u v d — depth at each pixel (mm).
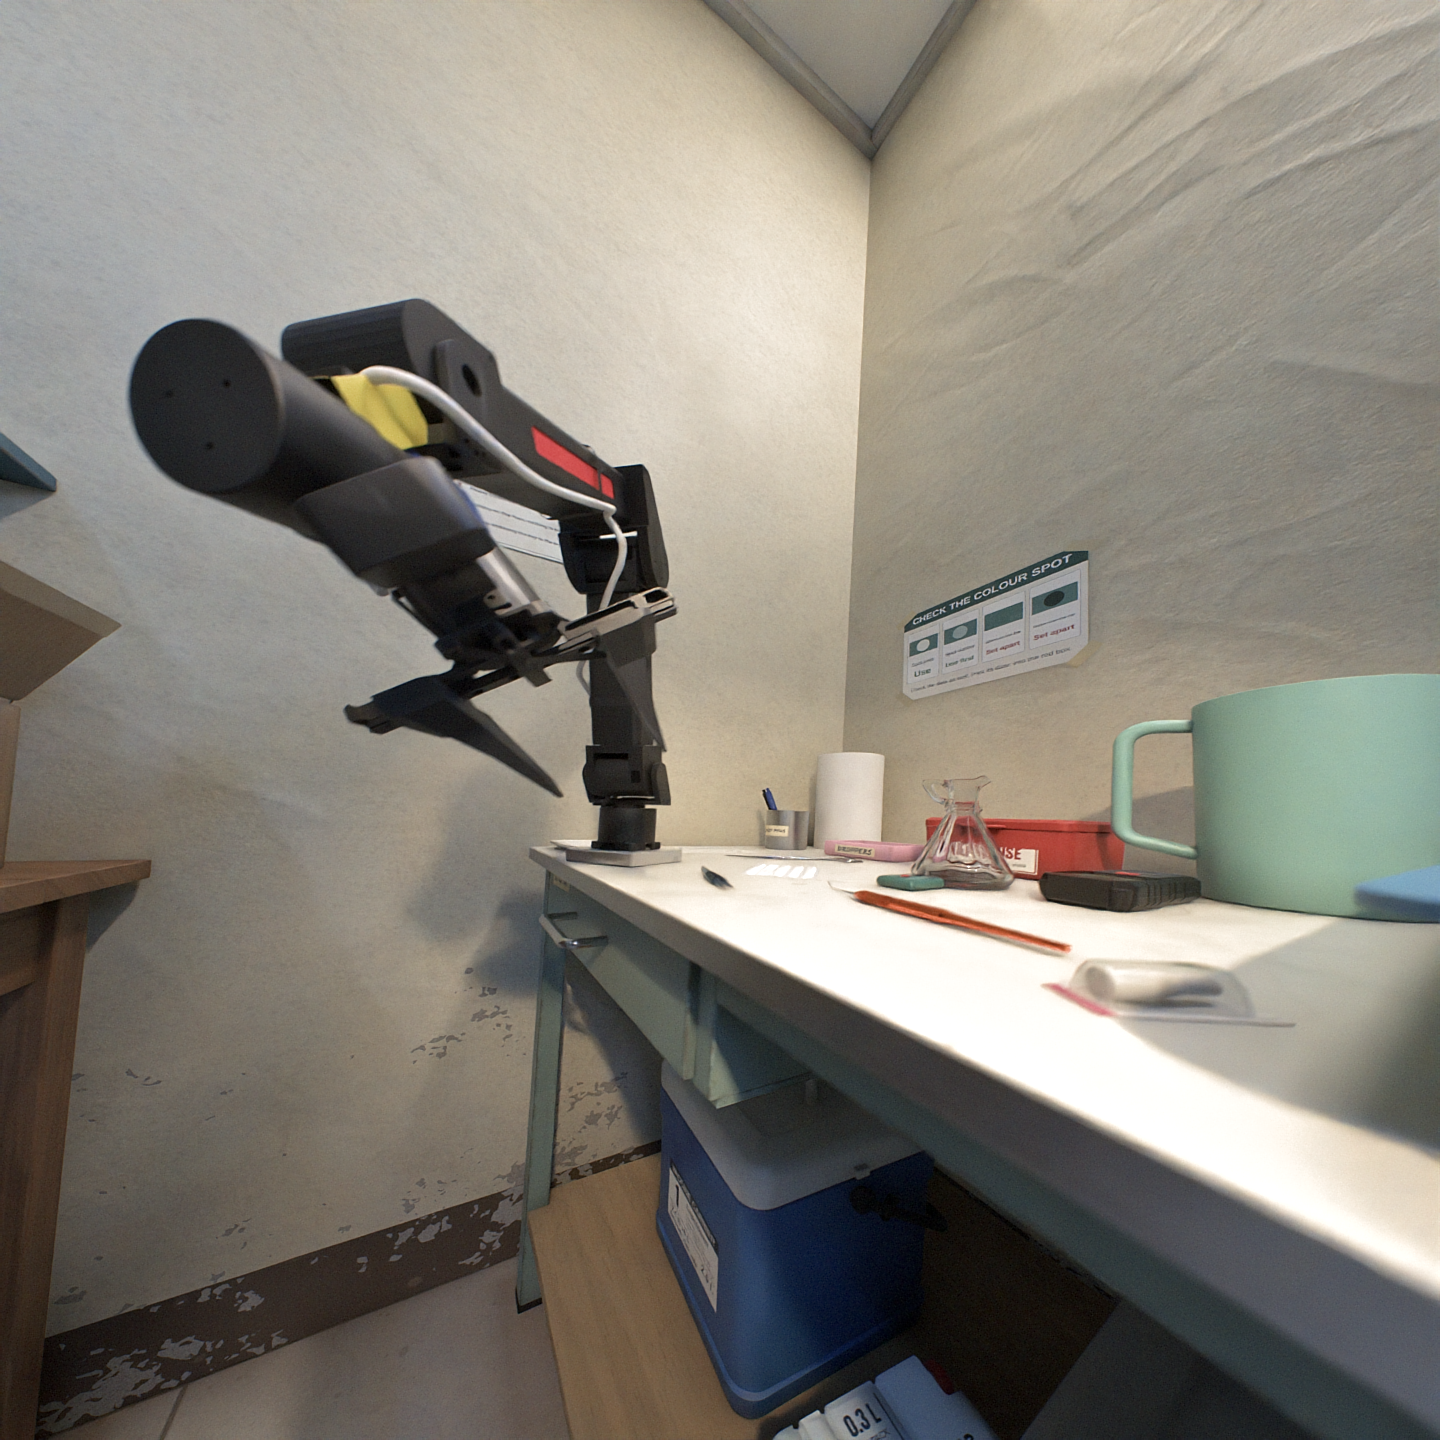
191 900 548
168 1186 538
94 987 512
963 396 831
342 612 616
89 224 512
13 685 415
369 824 629
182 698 545
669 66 840
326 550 608
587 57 771
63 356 503
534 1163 641
